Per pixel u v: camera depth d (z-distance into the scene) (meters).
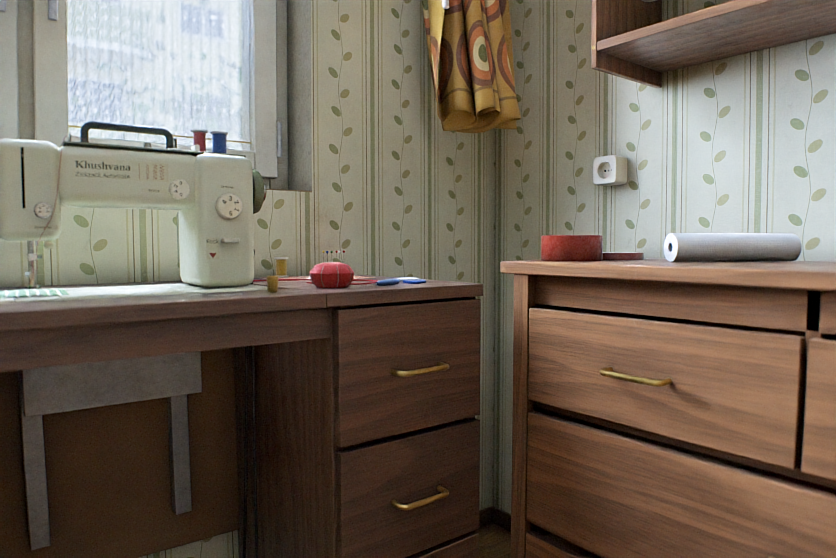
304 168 1.378
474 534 1.083
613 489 0.899
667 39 1.060
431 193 1.562
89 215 1.078
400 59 1.482
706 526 0.782
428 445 1.003
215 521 1.227
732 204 1.171
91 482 1.080
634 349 0.862
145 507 1.141
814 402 0.673
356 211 1.426
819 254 1.049
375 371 0.931
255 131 1.365
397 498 0.969
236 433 1.246
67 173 0.806
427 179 1.552
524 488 1.047
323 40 1.350
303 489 0.998
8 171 0.764
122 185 0.849
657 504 0.840
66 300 0.754
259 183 0.984
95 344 0.704
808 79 1.048
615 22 1.164
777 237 0.987
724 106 1.174
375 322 0.926
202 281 0.917
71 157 0.807
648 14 1.234
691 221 1.241
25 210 0.778
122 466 1.112
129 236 1.122
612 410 0.896
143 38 1.229
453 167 1.604
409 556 1.006
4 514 0.995
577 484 0.954
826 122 1.029
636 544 0.869
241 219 0.942
